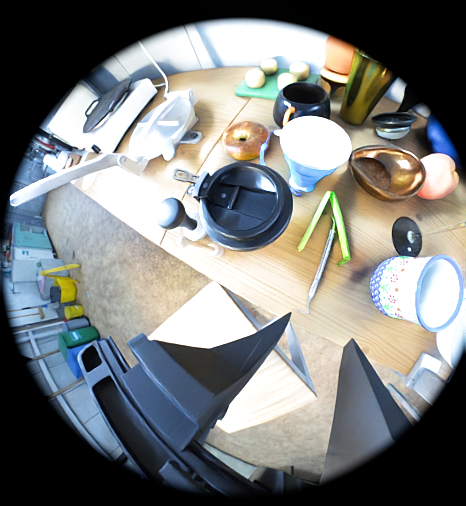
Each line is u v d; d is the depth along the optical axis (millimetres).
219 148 256
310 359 971
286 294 217
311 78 211
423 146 160
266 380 279
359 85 121
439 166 105
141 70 328
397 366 161
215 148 258
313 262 211
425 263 95
